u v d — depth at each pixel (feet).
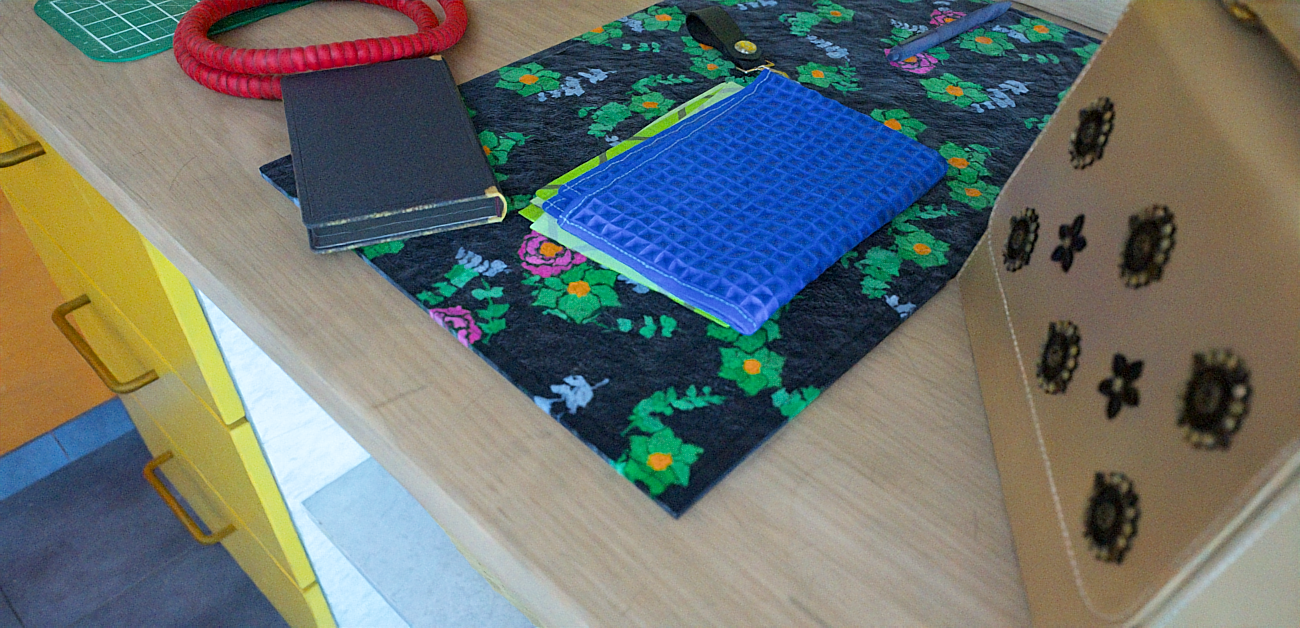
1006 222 1.333
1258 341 0.786
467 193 1.510
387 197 1.493
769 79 1.837
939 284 1.491
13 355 4.246
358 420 1.273
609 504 1.169
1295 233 0.775
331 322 1.388
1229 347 0.819
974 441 1.270
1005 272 1.298
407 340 1.367
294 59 1.741
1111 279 1.029
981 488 1.212
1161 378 0.902
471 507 1.157
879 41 2.113
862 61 2.039
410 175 1.541
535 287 1.443
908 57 2.039
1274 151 0.837
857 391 1.330
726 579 1.098
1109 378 0.978
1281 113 0.867
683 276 1.416
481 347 1.342
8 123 2.402
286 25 2.081
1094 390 1.010
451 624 2.477
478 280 1.450
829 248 1.463
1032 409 1.134
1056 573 1.035
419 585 2.558
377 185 1.516
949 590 1.100
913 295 1.468
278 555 2.951
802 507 1.178
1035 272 1.210
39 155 2.228
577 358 1.334
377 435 1.248
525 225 1.558
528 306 1.411
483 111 1.819
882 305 1.448
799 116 1.761
